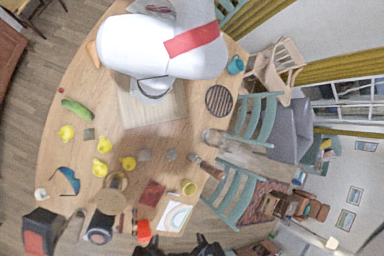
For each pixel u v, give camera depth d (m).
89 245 1.009
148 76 0.226
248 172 0.753
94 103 0.437
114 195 0.347
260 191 2.100
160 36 0.157
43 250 0.446
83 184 0.435
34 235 0.439
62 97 0.373
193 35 0.163
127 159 0.493
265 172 2.096
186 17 0.152
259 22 0.846
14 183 0.633
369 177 1.638
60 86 0.364
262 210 2.101
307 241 1.872
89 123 0.435
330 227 2.044
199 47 0.181
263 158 2.020
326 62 0.798
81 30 0.831
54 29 0.696
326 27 0.626
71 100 0.372
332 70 0.798
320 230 2.235
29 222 0.454
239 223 1.978
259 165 1.993
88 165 0.443
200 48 0.182
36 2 0.481
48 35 0.681
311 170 2.520
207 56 0.196
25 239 0.385
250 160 1.879
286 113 1.135
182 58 0.187
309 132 1.401
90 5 0.805
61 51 0.784
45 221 0.555
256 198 2.078
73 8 0.732
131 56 0.161
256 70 1.024
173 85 0.554
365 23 0.358
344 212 1.899
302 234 2.165
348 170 2.209
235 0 0.751
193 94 0.610
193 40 0.169
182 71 0.211
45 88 0.767
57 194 0.379
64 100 0.354
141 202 0.544
